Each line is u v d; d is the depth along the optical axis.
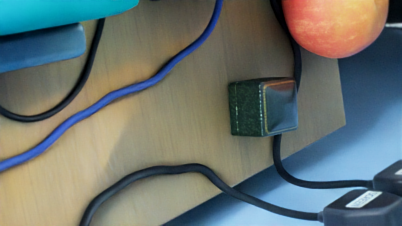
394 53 1.340
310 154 0.955
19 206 0.630
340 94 0.905
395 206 0.681
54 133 0.646
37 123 0.640
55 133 0.646
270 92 0.767
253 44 0.807
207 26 0.743
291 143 0.849
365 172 0.877
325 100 0.887
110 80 0.688
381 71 1.248
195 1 0.753
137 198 0.710
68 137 0.660
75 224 0.666
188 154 0.750
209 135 0.768
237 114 0.779
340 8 0.786
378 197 0.698
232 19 0.786
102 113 0.683
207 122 0.766
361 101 1.119
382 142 0.956
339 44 0.802
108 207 0.689
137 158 0.710
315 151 0.962
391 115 1.043
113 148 0.692
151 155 0.720
